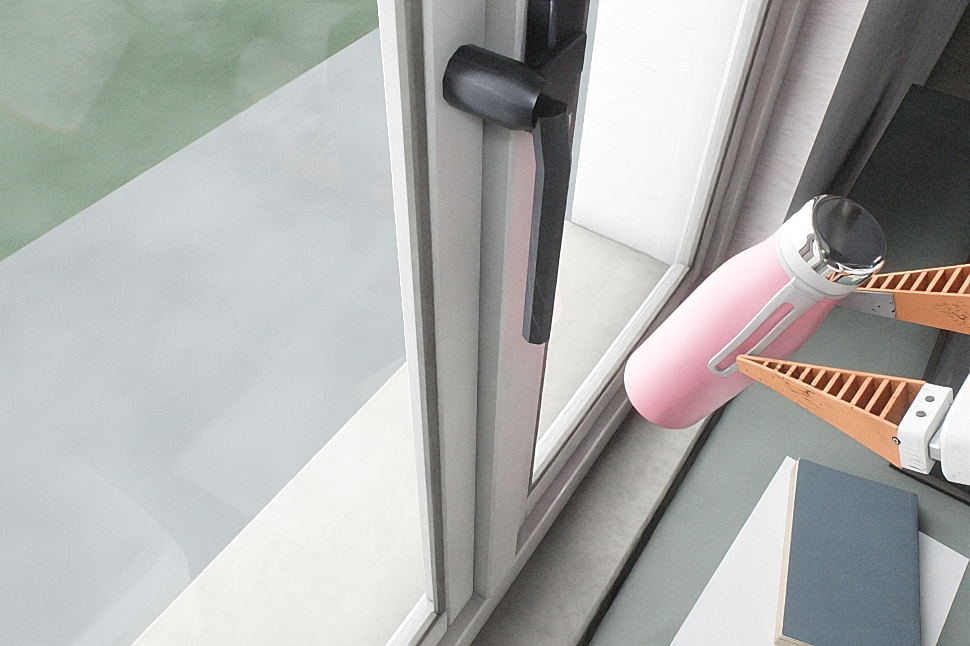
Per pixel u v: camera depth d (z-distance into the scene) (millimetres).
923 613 686
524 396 468
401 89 263
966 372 758
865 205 1063
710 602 688
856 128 1105
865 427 409
